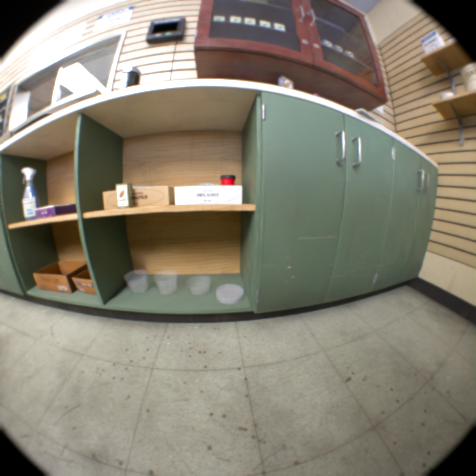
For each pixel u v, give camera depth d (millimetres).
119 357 396
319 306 688
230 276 821
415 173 485
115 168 575
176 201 521
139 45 425
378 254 570
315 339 520
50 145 397
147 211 443
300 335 550
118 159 586
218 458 167
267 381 373
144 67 491
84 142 355
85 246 428
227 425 247
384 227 535
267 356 466
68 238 675
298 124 390
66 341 376
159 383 342
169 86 314
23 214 421
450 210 471
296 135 400
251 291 556
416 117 530
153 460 138
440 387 160
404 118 624
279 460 158
